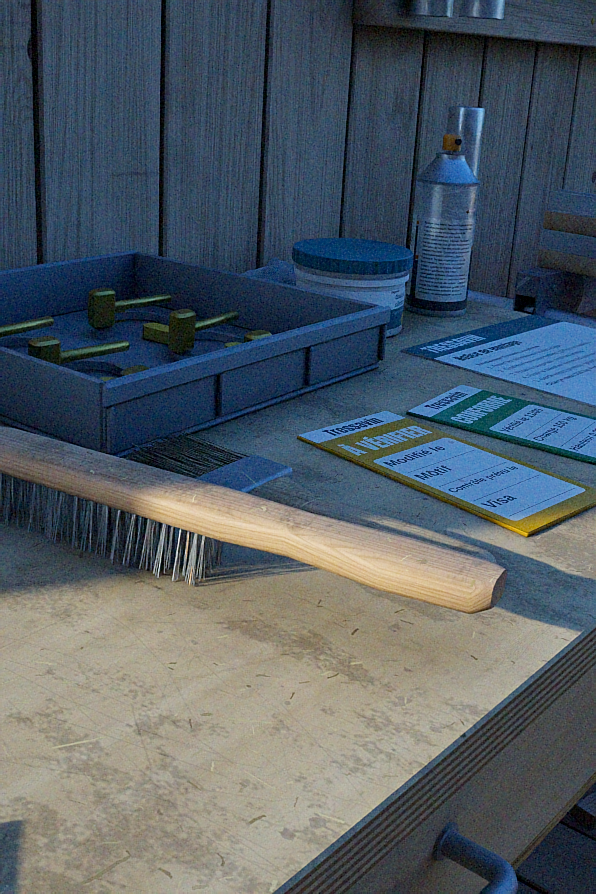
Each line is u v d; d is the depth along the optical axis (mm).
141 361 774
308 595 469
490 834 497
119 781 344
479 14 1080
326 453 634
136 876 305
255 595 466
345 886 335
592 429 695
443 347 870
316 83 1135
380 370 804
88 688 393
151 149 980
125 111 944
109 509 501
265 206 1127
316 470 608
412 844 427
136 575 477
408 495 581
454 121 1207
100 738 365
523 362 841
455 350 863
